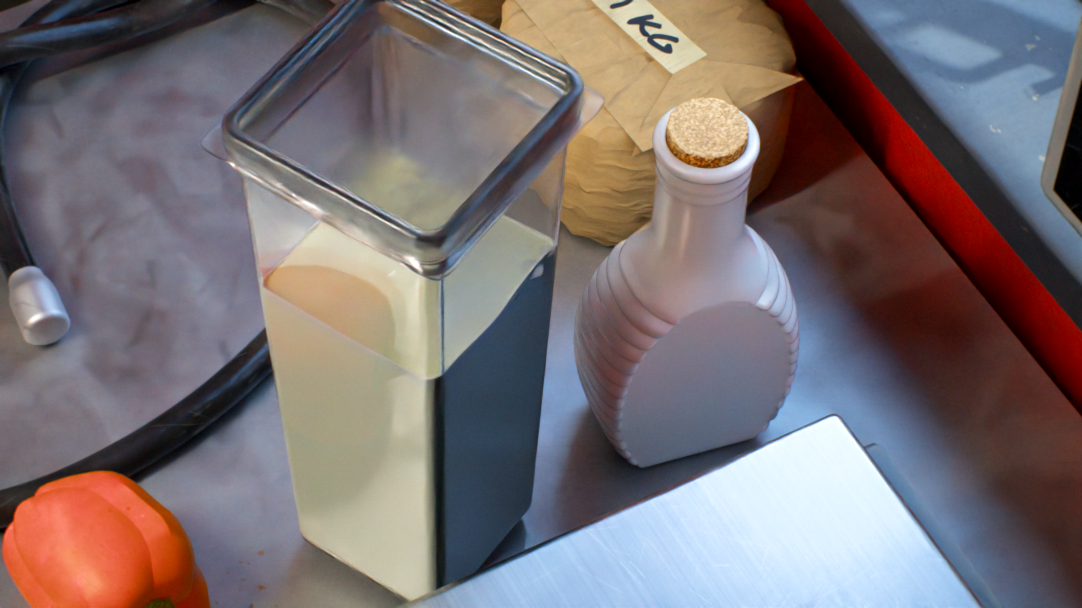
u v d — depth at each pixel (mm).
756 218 1378
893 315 1340
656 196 1166
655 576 1121
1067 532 1262
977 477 1281
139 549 1167
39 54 1411
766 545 1131
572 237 1368
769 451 1161
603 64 1328
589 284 1230
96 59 1440
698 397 1245
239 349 1322
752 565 1125
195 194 1383
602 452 1287
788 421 1299
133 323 1331
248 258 1357
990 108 1252
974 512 1268
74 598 1156
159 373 1312
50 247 1360
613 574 1121
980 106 1253
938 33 1281
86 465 1255
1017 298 1345
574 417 1299
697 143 1132
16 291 1314
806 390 1311
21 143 1402
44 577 1167
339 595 1235
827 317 1339
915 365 1321
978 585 1144
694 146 1131
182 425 1273
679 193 1145
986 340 1331
